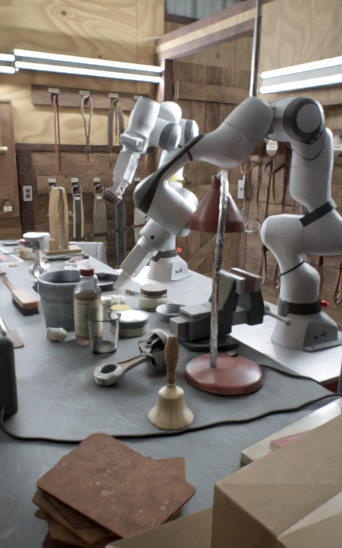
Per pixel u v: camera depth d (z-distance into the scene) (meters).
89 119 3.499
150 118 1.529
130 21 3.544
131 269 1.249
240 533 0.290
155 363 0.980
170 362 0.789
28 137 3.378
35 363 1.028
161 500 0.569
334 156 2.133
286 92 2.523
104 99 3.570
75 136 3.548
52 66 3.240
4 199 3.335
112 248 3.936
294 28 2.423
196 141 1.159
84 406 0.859
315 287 1.329
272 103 1.223
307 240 1.280
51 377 0.966
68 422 0.807
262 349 1.350
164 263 2.031
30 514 0.601
